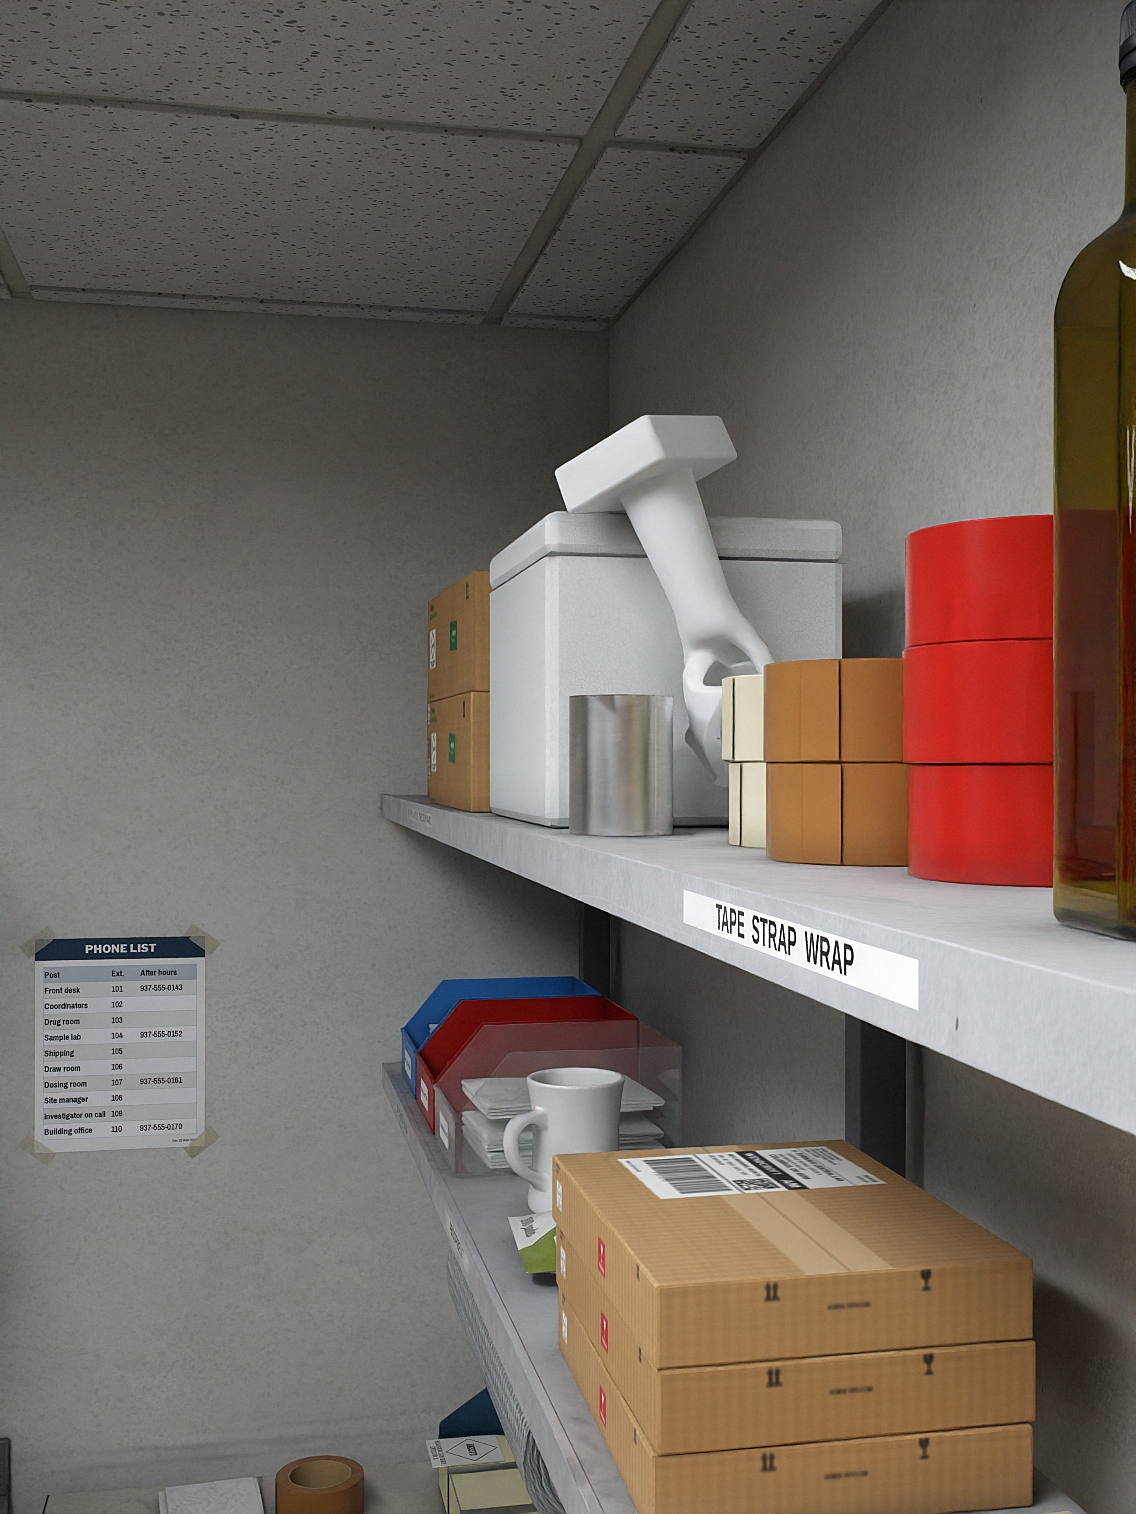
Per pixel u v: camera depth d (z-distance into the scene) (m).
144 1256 2.105
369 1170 2.165
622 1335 0.909
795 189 1.480
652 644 1.124
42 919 2.077
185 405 2.112
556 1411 0.999
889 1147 1.192
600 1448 0.945
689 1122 1.831
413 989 2.176
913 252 1.221
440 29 1.291
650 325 2.004
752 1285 0.842
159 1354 2.109
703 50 1.331
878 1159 1.190
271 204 1.700
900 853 0.730
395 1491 2.061
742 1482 0.841
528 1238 1.308
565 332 2.217
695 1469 0.836
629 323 2.112
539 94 1.418
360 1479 1.990
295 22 1.279
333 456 2.152
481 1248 1.330
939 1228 0.931
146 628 2.103
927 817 0.651
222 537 2.123
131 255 1.874
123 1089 2.098
